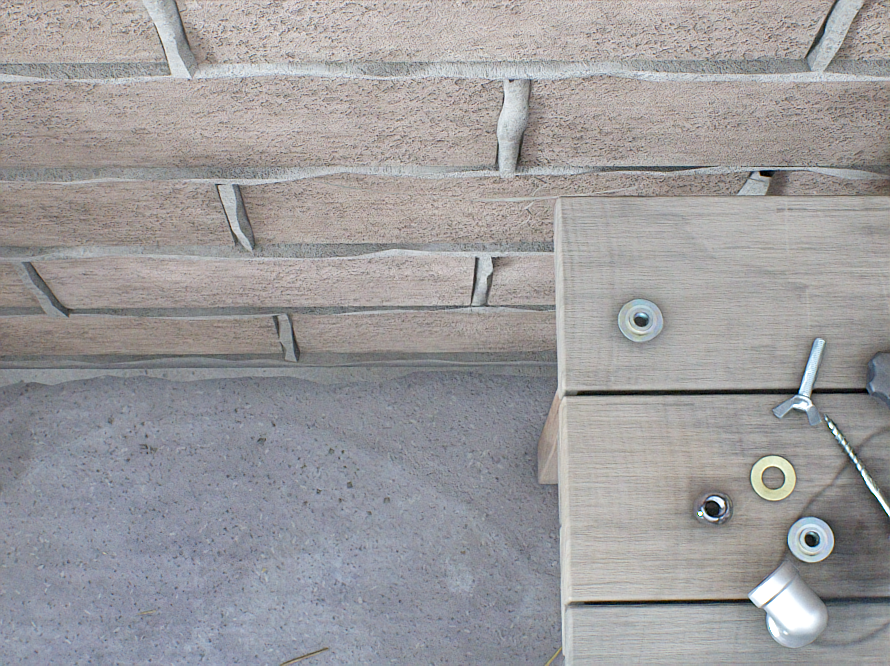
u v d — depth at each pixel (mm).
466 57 1160
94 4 1073
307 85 1202
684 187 1422
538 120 1270
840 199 1188
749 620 1120
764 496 1136
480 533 1971
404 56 1156
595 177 1396
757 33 1129
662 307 1167
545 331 1867
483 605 1952
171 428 1991
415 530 1970
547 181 1404
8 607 1938
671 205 1185
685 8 1091
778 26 1119
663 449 1145
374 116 1260
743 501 1138
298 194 1427
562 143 1316
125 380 2003
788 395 1156
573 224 1180
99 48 1138
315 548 1962
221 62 1160
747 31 1126
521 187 1417
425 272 1642
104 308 1750
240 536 1964
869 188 1428
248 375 2007
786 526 1134
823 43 1140
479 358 1956
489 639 1943
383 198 1440
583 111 1254
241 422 1994
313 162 1351
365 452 1990
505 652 1940
